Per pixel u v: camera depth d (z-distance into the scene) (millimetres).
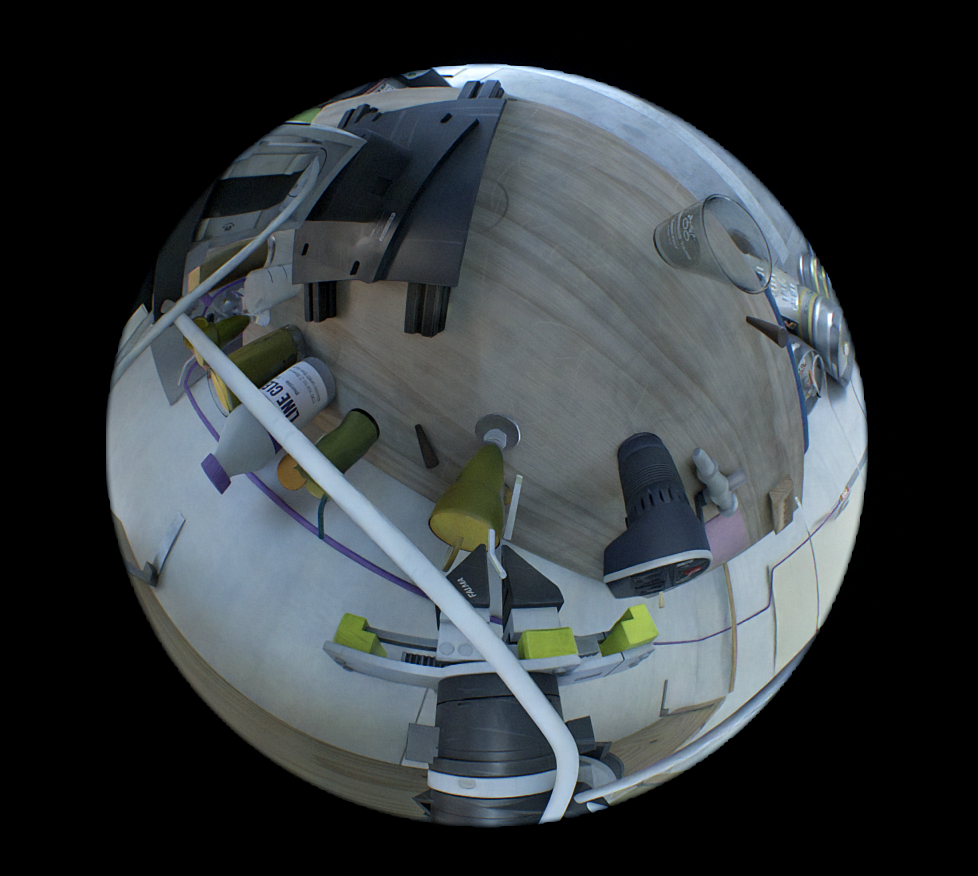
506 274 179
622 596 171
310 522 278
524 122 64
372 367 268
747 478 224
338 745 76
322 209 76
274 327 252
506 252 166
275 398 206
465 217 125
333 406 325
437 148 76
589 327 191
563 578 452
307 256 144
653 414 224
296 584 216
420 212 125
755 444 191
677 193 74
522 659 75
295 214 70
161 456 123
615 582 153
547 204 128
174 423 162
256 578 183
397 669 69
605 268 153
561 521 365
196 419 206
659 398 211
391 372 268
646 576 138
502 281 184
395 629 253
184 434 177
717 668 330
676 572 133
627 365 202
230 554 172
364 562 279
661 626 495
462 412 282
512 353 225
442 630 90
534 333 208
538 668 66
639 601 518
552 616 97
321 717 103
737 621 414
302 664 149
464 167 94
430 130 61
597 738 192
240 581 163
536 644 78
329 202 73
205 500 176
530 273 174
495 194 130
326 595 233
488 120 55
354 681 172
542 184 115
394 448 347
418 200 117
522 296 189
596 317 184
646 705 274
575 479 305
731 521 277
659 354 185
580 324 192
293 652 153
